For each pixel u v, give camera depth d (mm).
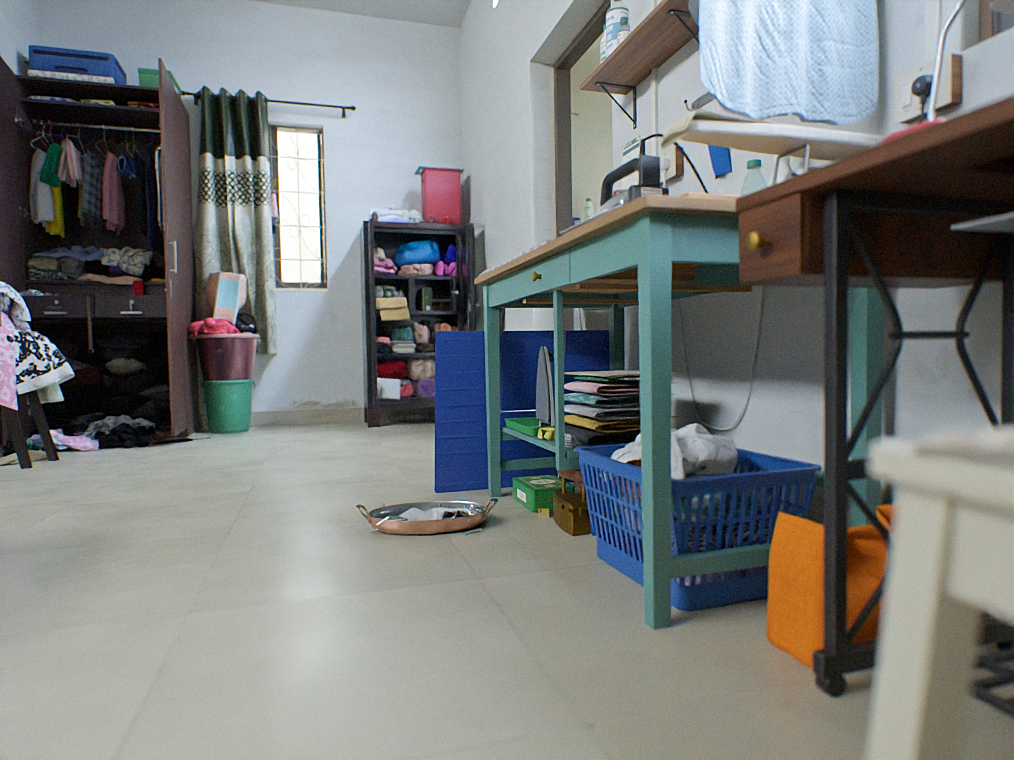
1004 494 314
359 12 4757
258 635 1160
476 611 1253
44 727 878
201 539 1783
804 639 1014
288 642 1130
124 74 4234
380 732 855
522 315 3684
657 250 1128
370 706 919
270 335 4524
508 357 2303
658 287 1132
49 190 3991
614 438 1814
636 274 1573
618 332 2360
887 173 820
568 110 3488
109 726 878
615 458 1534
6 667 1053
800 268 911
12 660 1077
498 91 4028
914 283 1058
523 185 3601
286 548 1686
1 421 3576
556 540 1717
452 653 1078
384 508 1935
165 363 4161
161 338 4202
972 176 841
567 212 3495
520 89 3604
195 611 1275
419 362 4672
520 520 1929
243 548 1693
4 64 3600
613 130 2507
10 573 1521
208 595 1361
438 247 4718
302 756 806
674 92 2079
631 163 1348
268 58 4620
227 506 2175
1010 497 311
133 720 892
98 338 4164
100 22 4307
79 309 3766
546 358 2100
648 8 2222
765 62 1230
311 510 2099
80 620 1239
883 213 950
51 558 1632
